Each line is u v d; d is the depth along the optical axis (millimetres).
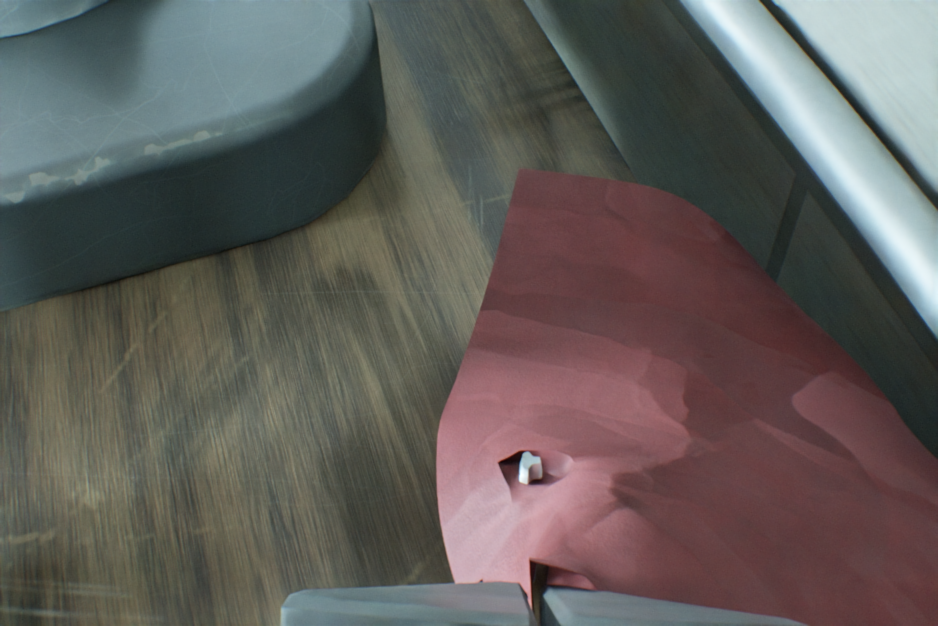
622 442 206
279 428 269
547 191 319
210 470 261
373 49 302
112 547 247
